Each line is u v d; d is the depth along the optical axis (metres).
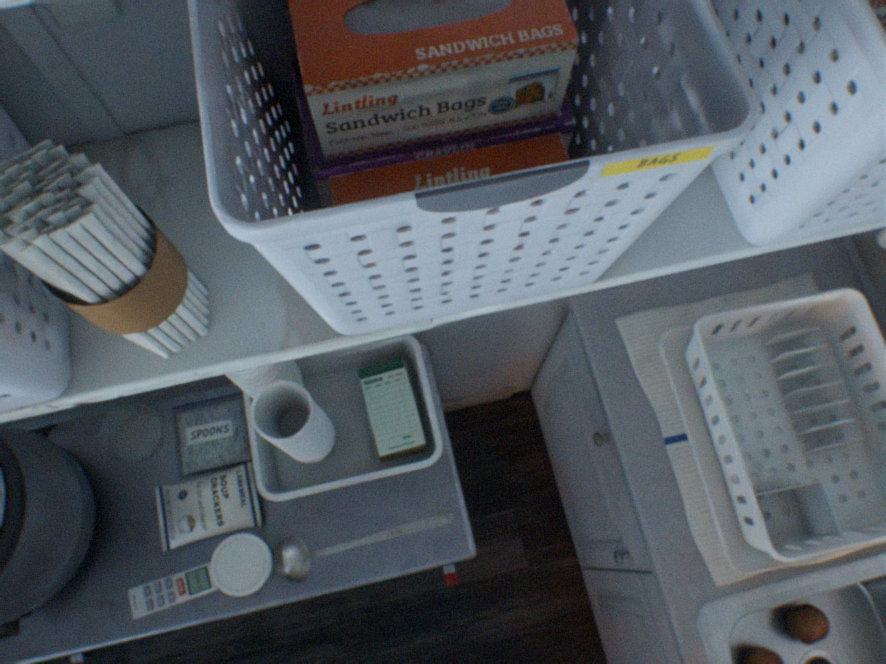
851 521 1.177
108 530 1.237
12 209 0.392
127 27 0.529
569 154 0.609
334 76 0.438
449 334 1.463
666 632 1.254
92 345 0.568
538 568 2.019
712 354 1.282
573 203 0.391
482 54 0.445
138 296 0.455
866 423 1.223
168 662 1.928
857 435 1.229
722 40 0.366
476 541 2.045
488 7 0.536
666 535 1.180
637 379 1.277
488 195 0.344
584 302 1.330
